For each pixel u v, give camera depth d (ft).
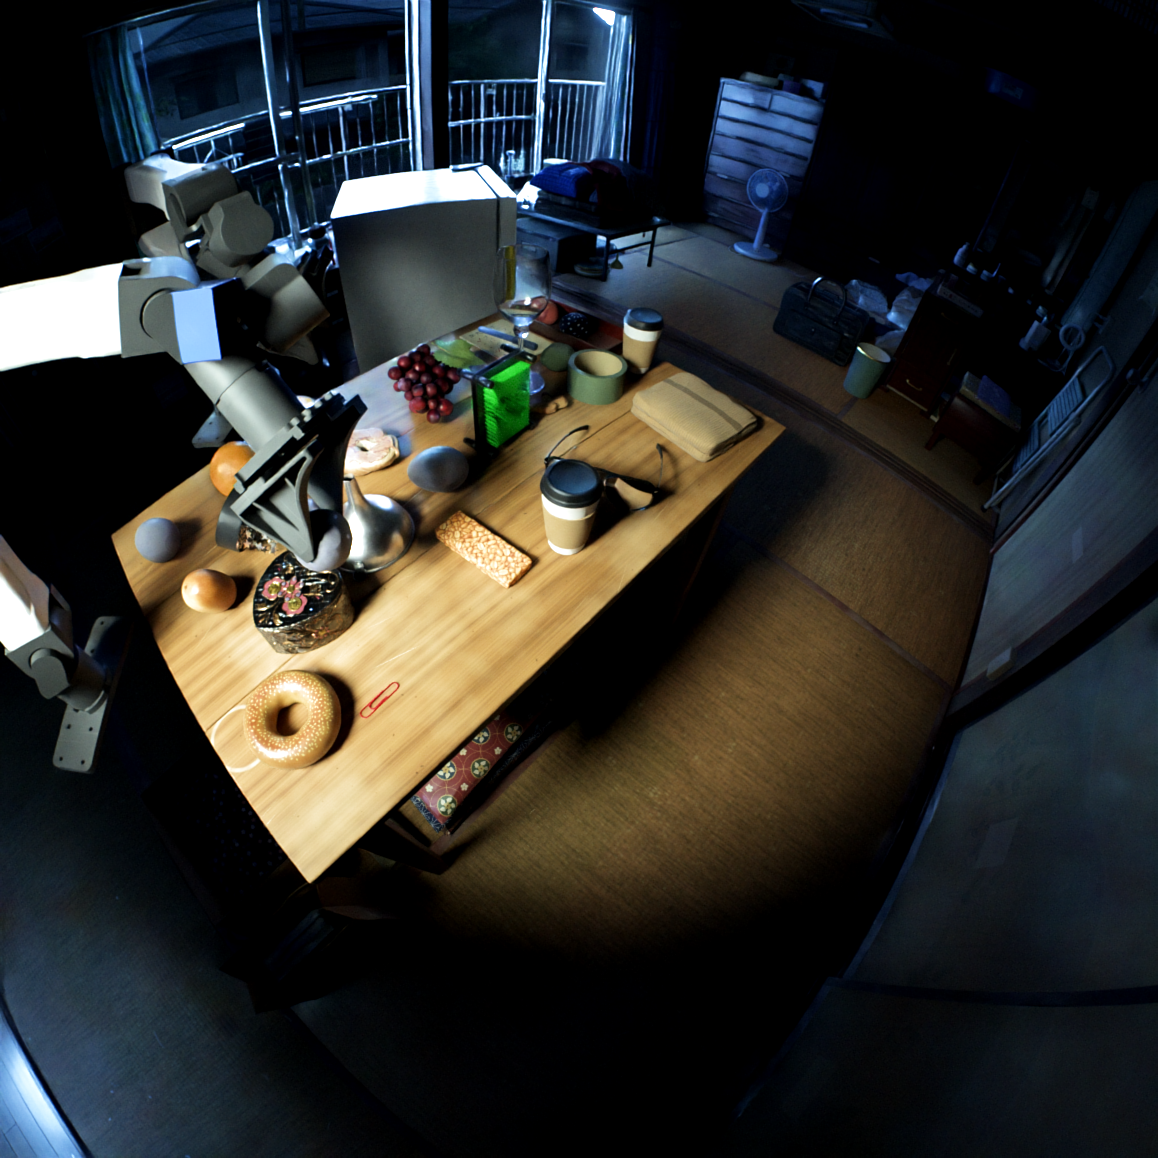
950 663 4.566
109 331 0.753
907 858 3.426
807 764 3.908
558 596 1.872
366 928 2.463
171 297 0.798
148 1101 1.771
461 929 3.036
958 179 6.945
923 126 6.606
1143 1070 0.548
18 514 4.620
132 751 3.338
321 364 5.645
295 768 1.372
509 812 3.544
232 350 1.035
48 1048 1.687
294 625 1.514
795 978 2.934
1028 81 4.989
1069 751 2.317
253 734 1.355
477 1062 2.507
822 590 4.928
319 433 1.363
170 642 1.603
